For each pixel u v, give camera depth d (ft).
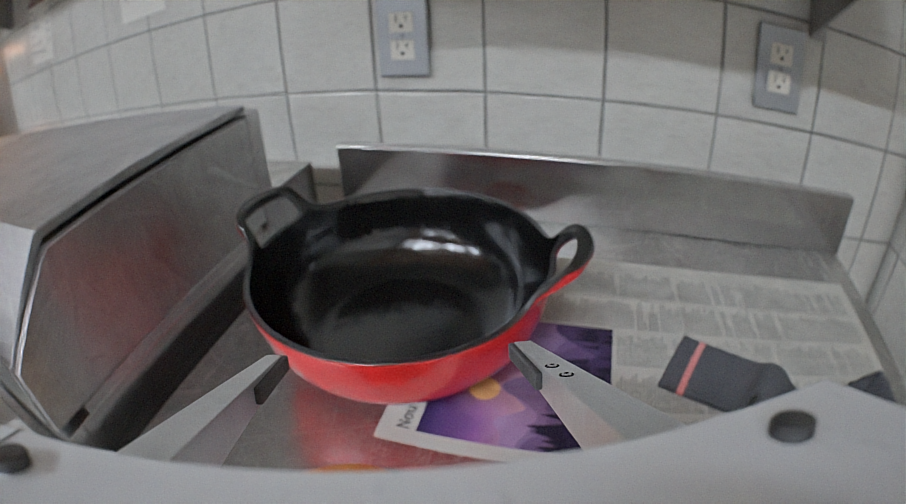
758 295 1.489
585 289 1.600
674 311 1.463
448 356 0.960
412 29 1.926
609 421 0.248
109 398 1.043
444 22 1.909
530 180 1.937
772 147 1.760
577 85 1.903
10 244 0.852
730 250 1.758
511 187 1.976
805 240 1.691
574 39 1.805
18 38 2.597
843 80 1.477
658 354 1.302
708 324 1.390
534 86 1.957
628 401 0.276
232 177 1.572
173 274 1.325
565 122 2.002
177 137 1.337
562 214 1.975
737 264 1.669
